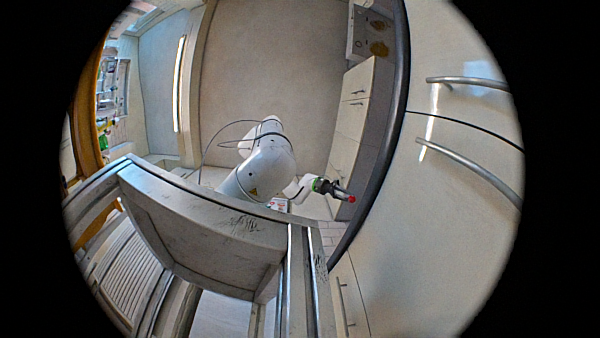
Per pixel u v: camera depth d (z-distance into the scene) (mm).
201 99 1518
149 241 157
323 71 1398
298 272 95
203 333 279
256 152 299
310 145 1850
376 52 663
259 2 852
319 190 763
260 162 279
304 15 999
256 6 890
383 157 297
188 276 240
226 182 320
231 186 303
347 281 370
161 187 113
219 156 1919
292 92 1536
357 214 393
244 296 264
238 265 208
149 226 162
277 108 1629
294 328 51
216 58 1261
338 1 809
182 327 247
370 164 980
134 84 1112
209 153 1894
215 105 1576
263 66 1372
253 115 1664
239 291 272
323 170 2018
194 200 124
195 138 1659
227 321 410
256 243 112
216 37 1095
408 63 175
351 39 652
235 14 930
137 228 134
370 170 1004
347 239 427
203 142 1812
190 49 974
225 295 246
